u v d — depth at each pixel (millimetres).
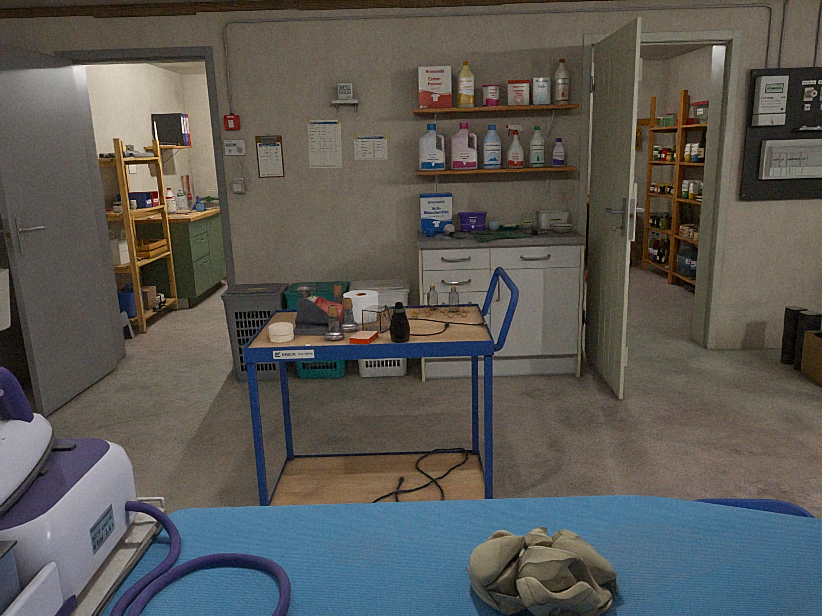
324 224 4224
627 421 3346
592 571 739
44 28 3929
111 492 838
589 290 4240
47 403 3629
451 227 3948
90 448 881
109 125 5548
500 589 730
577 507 933
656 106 7468
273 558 838
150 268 6002
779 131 4059
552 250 3809
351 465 2603
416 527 896
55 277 3732
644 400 3609
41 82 3641
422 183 4166
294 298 3957
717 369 4058
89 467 827
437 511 934
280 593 756
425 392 3827
